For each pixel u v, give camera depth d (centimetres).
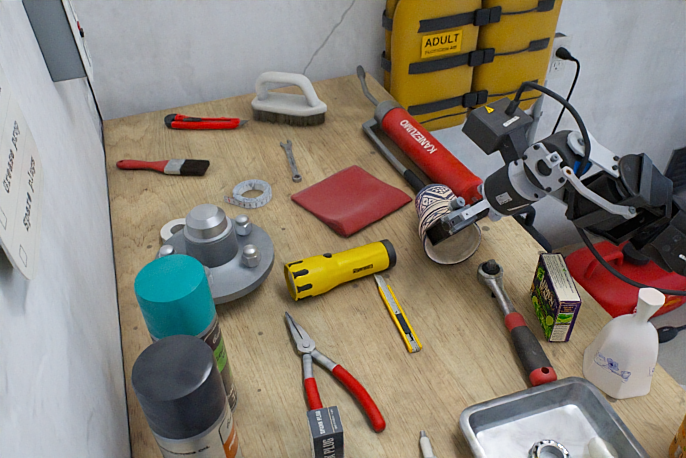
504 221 86.3
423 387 63.7
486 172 170.2
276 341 69.3
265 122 112.3
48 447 35.3
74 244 58.5
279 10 118.2
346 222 83.9
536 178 60.8
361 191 92.1
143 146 106.3
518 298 73.9
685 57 170.9
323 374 65.4
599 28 152.1
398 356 67.1
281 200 91.9
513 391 63.0
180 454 44.8
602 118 174.1
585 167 59.3
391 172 97.4
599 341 62.8
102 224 81.0
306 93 106.8
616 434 56.4
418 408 61.6
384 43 131.7
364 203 89.1
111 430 53.3
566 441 57.8
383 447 58.2
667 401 61.5
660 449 57.3
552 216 195.3
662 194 58.2
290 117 111.7
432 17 120.3
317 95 121.0
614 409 60.9
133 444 59.2
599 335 63.5
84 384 47.9
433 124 138.9
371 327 70.7
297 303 74.2
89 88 114.0
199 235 69.2
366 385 64.1
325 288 73.3
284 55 124.6
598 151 58.0
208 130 110.4
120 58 112.6
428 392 63.2
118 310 75.4
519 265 78.7
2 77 41.3
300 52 125.6
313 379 63.3
